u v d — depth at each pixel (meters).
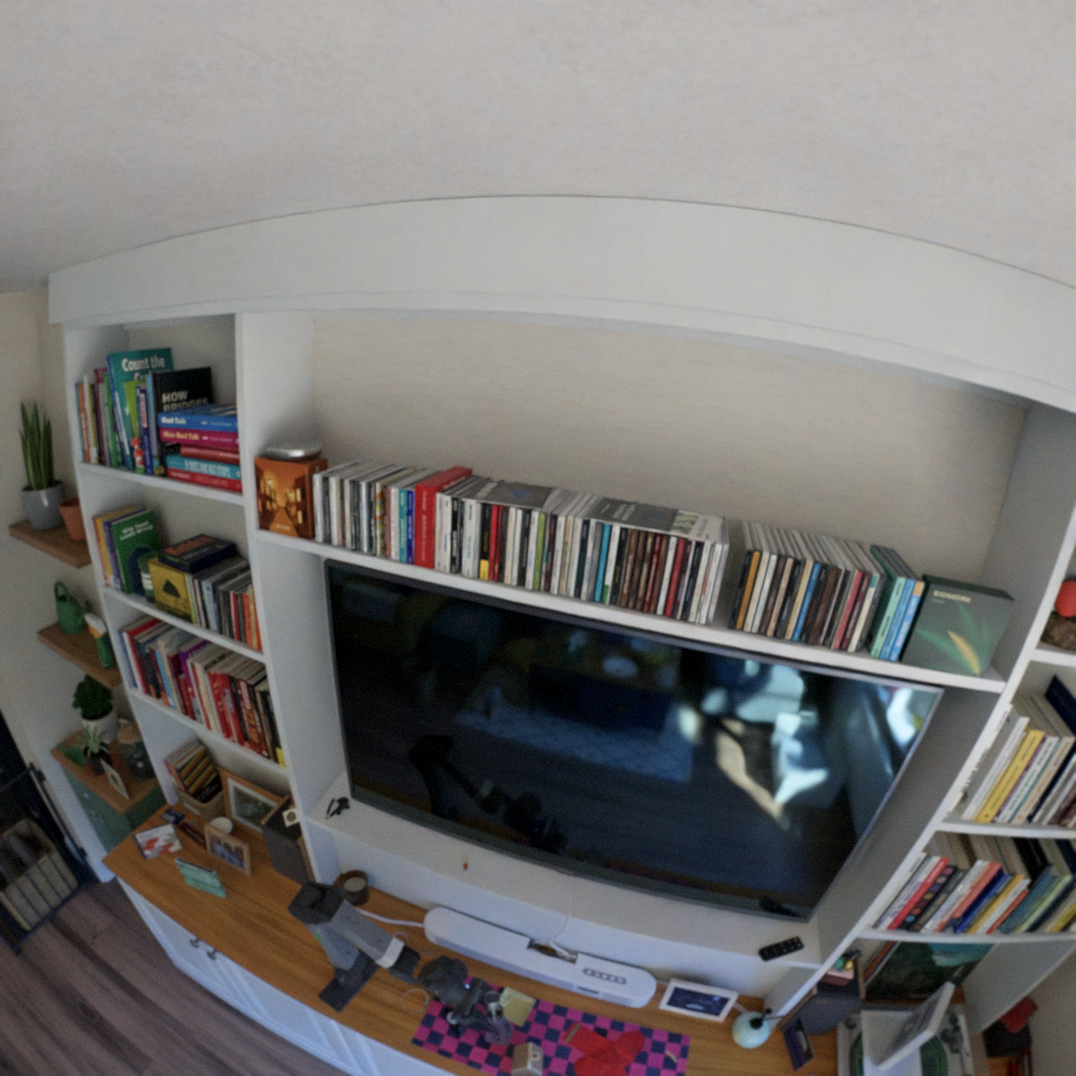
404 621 0.994
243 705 1.163
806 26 0.181
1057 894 0.662
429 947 1.233
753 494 0.833
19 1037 0.946
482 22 0.224
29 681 1.463
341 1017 0.999
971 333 0.483
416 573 0.852
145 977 1.417
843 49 0.190
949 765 0.698
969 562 0.739
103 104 0.254
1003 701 0.607
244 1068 1.209
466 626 0.952
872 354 0.550
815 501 0.802
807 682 0.785
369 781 1.195
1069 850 0.679
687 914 1.033
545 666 0.927
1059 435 0.545
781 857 0.906
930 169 0.298
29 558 1.441
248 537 0.952
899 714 0.748
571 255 0.608
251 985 1.183
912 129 0.250
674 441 0.848
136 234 0.712
